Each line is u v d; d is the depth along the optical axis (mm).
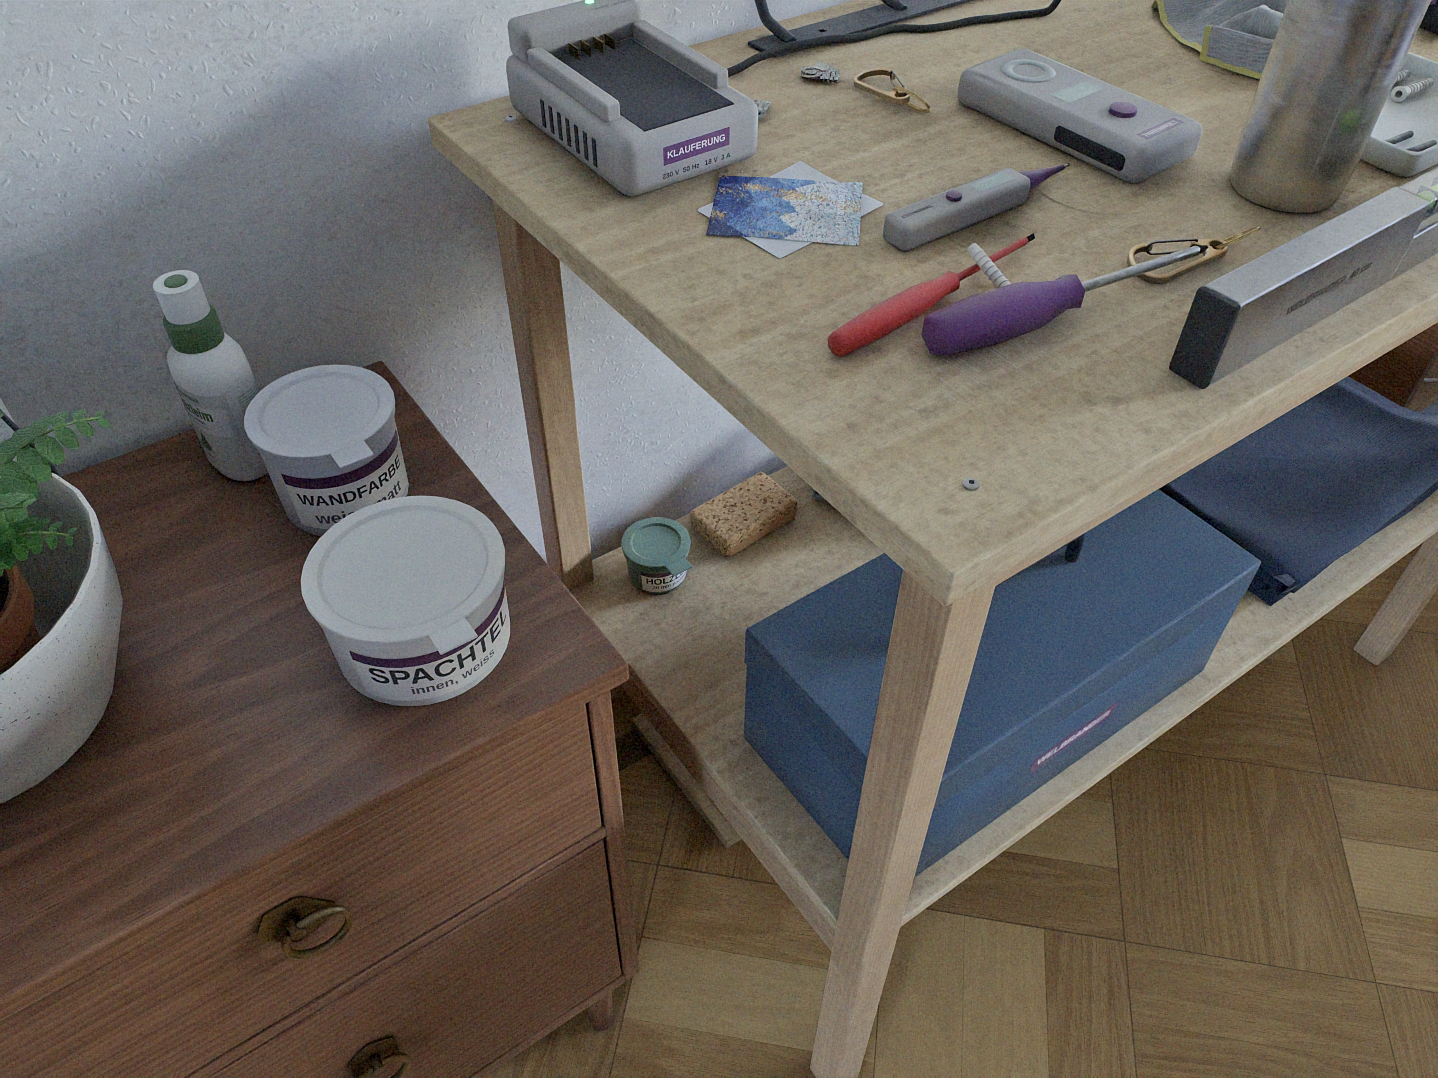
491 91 822
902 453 532
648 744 1323
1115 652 861
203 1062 677
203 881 568
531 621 690
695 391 1154
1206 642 981
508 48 810
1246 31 861
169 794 603
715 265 646
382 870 667
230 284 793
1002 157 742
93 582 560
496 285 928
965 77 780
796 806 934
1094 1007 1120
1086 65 847
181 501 763
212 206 753
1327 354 590
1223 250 645
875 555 1138
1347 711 1378
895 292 628
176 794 603
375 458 711
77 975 546
